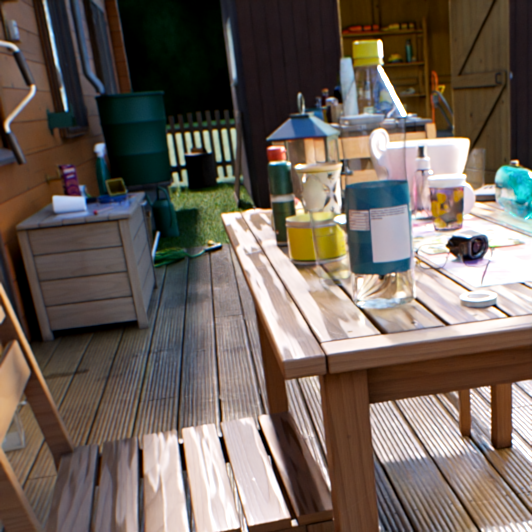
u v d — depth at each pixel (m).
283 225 1.478
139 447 1.451
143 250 4.346
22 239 3.643
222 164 11.005
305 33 6.657
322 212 1.455
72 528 1.147
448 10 9.798
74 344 3.768
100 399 3.029
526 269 1.166
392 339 0.890
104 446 1.420
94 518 2.133
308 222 1.290
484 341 0.894
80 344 3.760
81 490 1.261
